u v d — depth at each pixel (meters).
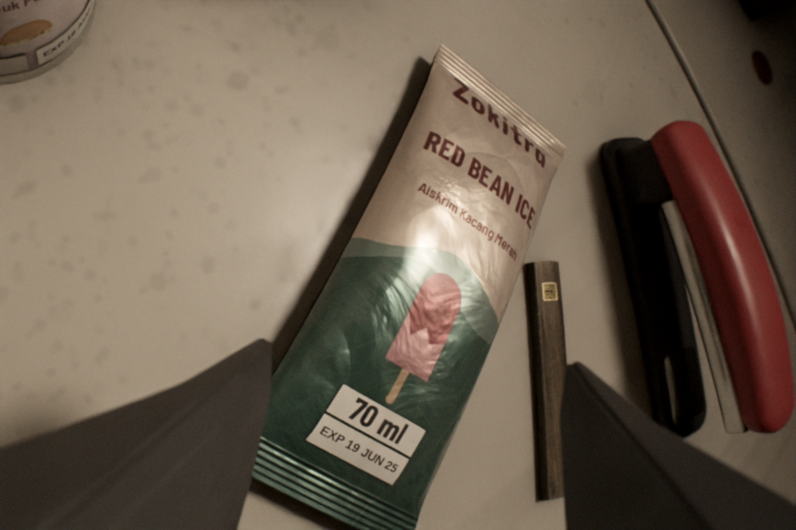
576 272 0.242
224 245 0.188
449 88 0.214
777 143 0.341
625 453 0.069
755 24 0.366
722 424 0.264
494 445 0.210
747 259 0.208
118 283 0.173
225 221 0.189
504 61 0.251
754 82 0.344
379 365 0.174
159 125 0.187
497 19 0.256
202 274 0.183
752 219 0.315
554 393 0.218
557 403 0.218
